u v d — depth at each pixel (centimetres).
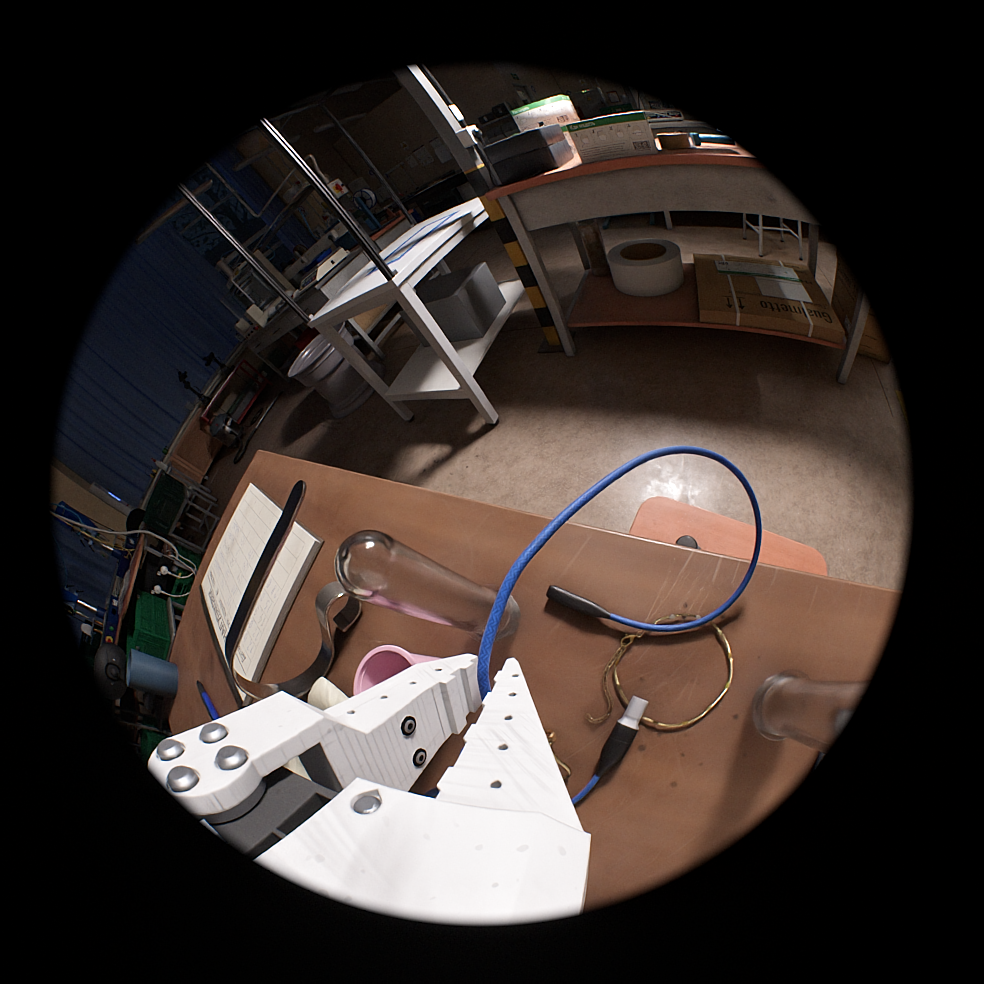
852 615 8.2
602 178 60.8
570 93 330.0
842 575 49.3
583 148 53.7
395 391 143.7
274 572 30.1
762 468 75.4
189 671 33.4
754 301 77.7
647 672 13.1
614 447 104.5
